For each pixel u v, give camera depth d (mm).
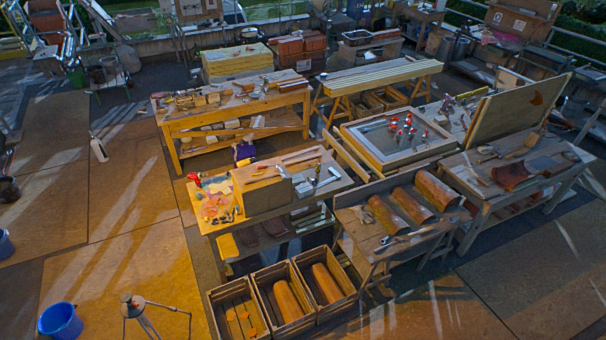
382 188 3068
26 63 7140
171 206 3943
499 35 5879
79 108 5678
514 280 3192
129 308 2031
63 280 3212
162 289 3136
